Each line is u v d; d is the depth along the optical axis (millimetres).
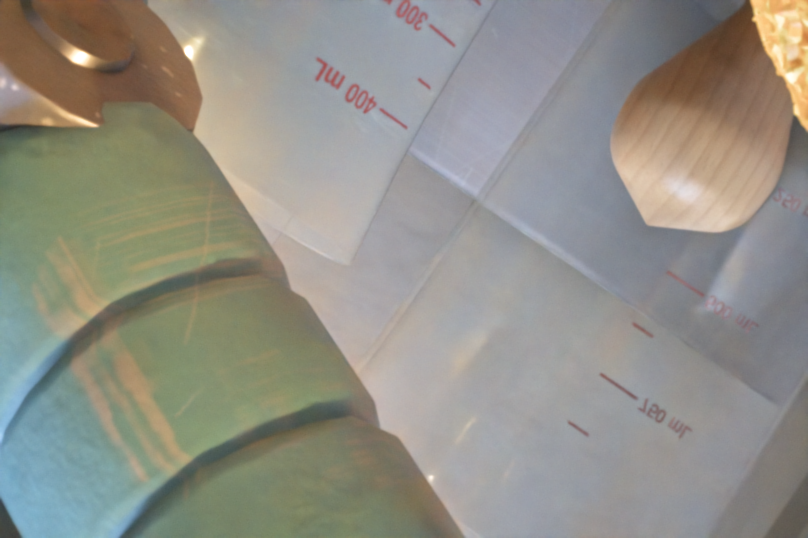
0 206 75
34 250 74
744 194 328
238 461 69
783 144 332
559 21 557
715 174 325
